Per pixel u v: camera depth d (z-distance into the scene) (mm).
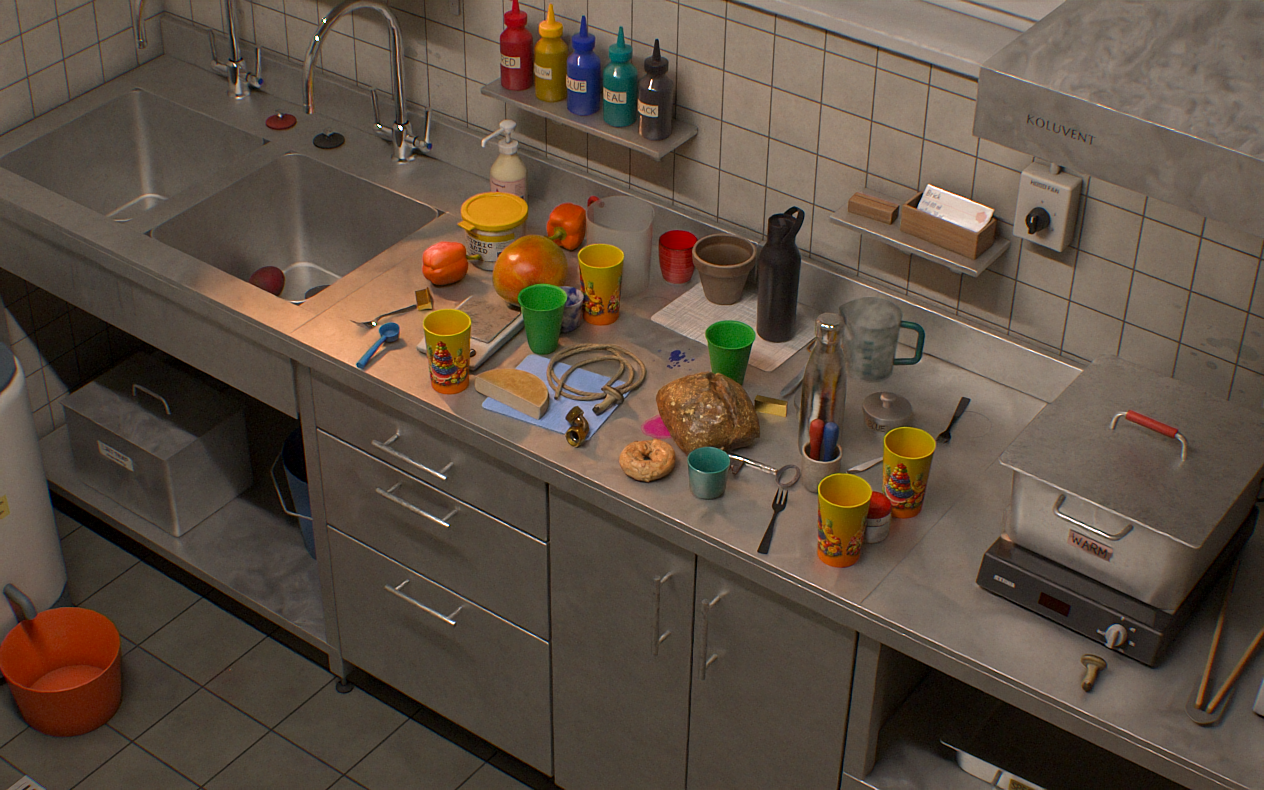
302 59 4059
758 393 3301
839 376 3056
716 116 3453
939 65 3086
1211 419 2895
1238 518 2885
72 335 4402
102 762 3791
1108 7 2382
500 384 3254
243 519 4205
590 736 3491
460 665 3635
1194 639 2822
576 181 3719
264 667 4021
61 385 4431
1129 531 2719
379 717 3913
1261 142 2242
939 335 3365
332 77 4029
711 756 3304
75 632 3963
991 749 3155
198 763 3798
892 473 2993
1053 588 2827
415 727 3893
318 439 3554
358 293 3531
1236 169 2260
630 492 3083
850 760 3093
